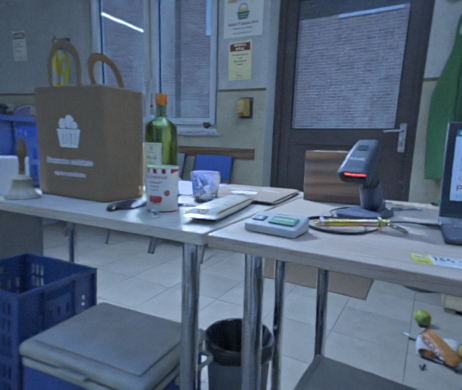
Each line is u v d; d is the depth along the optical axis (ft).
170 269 8.833
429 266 1.846
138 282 8.012
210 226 2.494
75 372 3.250
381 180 9.537
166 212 2.833
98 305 4.255
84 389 3.252
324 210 3.232
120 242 10.978
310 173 3.704
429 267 1.831
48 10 13.361
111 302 7.047
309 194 3.734
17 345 3.976
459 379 5.238
